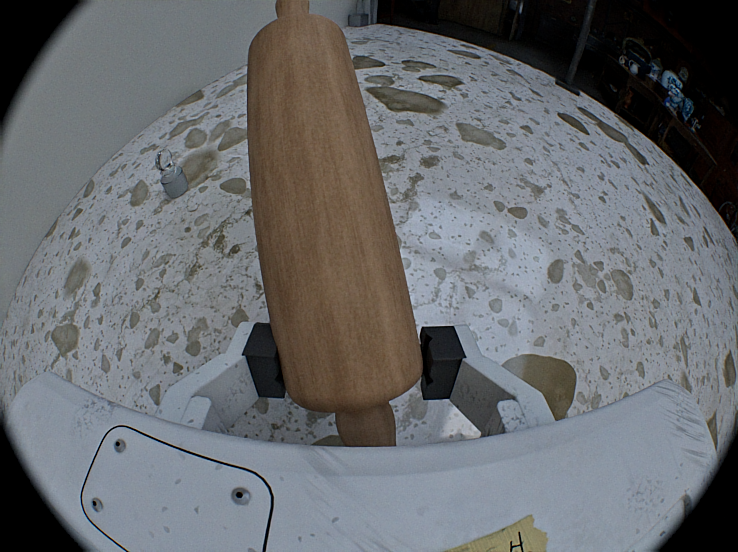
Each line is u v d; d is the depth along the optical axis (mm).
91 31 115
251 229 212
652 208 266
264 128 76
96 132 232
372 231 76
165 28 227
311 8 438
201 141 276
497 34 3978
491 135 294
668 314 184
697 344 163
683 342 166
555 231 224
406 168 252
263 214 76
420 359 81
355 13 547
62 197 220
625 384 153
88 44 127
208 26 290
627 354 166
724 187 1606
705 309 186
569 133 328
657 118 1746
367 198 77
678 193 313
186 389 59
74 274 183
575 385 157
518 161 272
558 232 224
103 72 185
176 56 281
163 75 284
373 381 69
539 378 161
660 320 180
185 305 177
